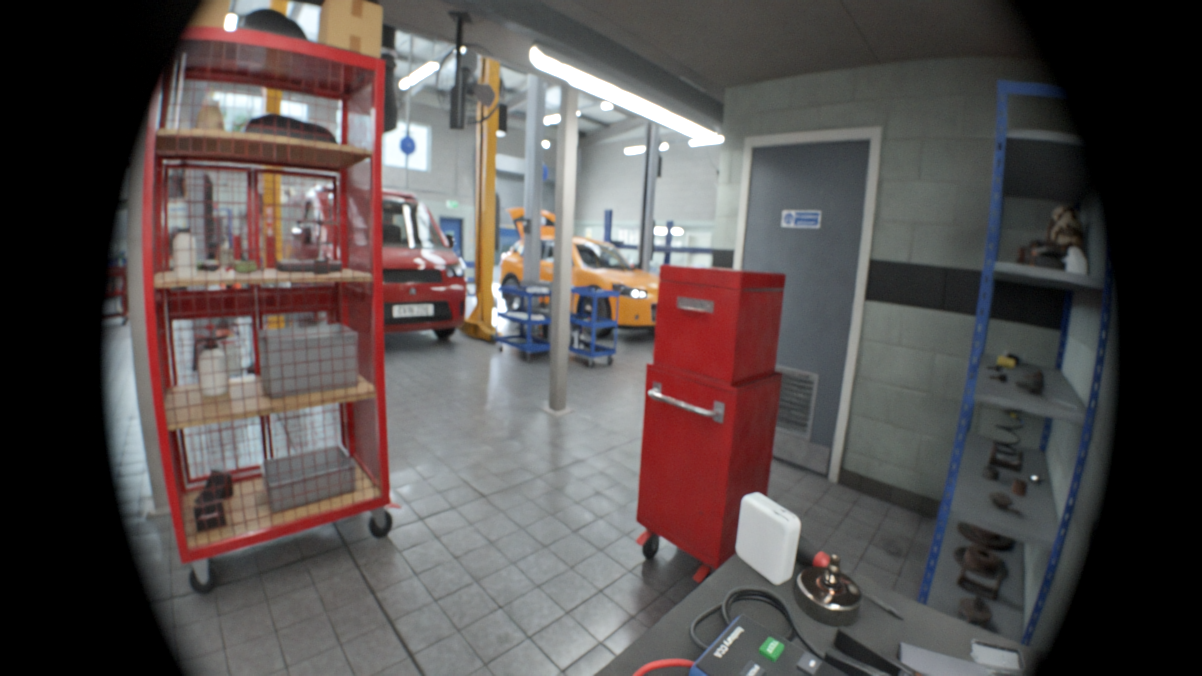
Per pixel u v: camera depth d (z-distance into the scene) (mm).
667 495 2000
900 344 2720
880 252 2756
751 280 1734
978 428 2433
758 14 2291
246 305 2003
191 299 1821
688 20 2446
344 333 2167
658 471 2026
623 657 455
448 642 1591
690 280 1835
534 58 2371
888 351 2773
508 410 4018
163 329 1712
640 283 7520
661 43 2767
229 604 1562
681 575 2067
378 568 1925
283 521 1803
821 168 2970
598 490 2771
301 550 1960
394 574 1902
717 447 1796
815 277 3070
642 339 8006
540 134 7367
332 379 1967
